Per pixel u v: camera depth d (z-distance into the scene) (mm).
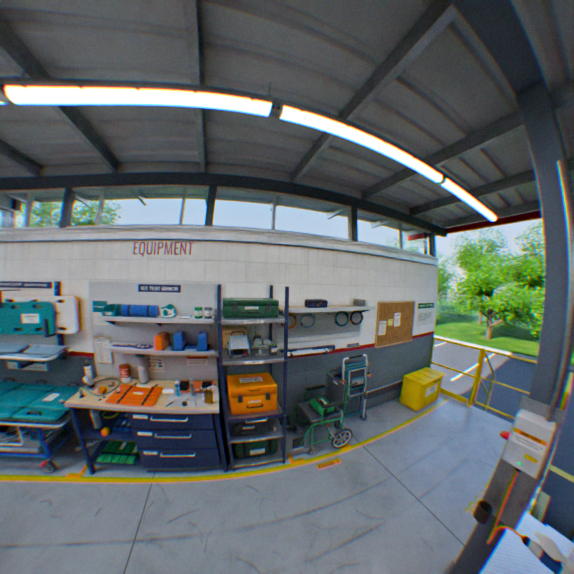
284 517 1136
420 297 3221
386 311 2913
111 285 1710
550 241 503
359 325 2736
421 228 3275
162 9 468
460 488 1154
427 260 3205
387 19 531
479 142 1100
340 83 996
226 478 1515
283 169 2304
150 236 1826
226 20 567
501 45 354
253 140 1699
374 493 1326
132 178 1754
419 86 896
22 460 948
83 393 1232
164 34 593
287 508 1228
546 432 412
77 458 1210
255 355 1832
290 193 2404
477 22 319
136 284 1816
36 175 1275
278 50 756
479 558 487
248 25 602
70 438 1355
